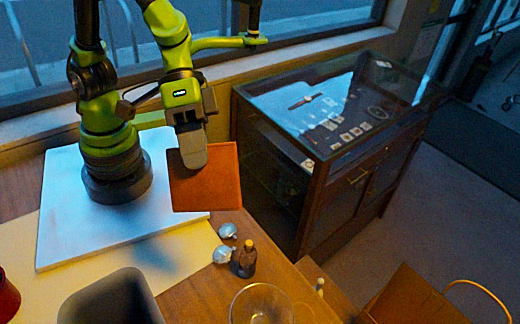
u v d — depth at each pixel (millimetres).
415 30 2107
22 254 618
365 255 1823
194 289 610
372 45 1813
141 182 733
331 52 1572
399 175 1774
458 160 2648
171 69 416
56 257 604
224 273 643
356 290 1649
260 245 704
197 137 419
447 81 3461
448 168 2553
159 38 407
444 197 2277
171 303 583
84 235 650
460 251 1913
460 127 3087
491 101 3677
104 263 627
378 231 1970
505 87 4082
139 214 708
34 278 585
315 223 1181
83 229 660
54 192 726
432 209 2169
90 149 647
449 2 2254
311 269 939
